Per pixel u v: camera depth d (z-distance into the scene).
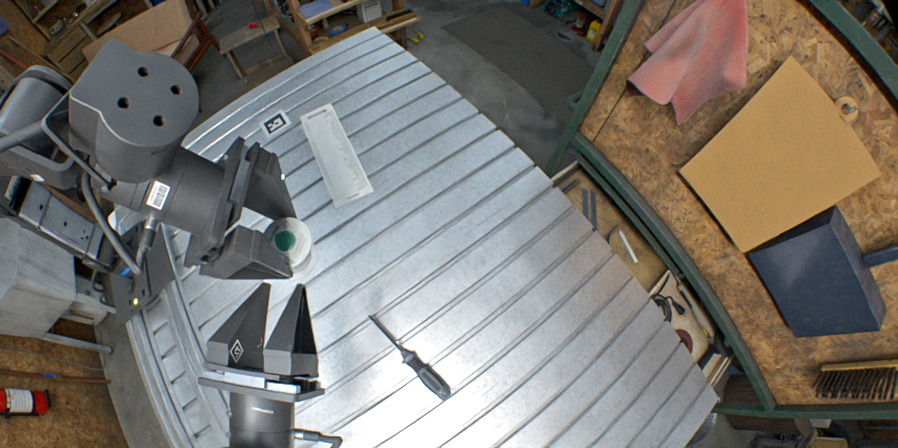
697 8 0.254
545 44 2.034
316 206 0.588
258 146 0.249
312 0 2.000
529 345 0.490
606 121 0.609
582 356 0.479
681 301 0.894
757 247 0.402
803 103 0.204
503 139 0.633
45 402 0.688
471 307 0.516
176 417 0.420
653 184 0.586
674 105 0.408
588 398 0.453
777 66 0.231
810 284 0.279
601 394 0.464
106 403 1.140
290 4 1.314
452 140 0.633
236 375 0.224
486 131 0.641
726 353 0.751
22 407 0.560
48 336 0.869
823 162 0.209
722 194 0.403
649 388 0.449
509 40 2.043
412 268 0.542
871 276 0.177
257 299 0.290
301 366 0.252
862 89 0.128
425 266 0.542
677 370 0.455
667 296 0.888
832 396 0.240
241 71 1.648
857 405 0.208
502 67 1.926
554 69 1.926
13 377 0.619
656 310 0.498
